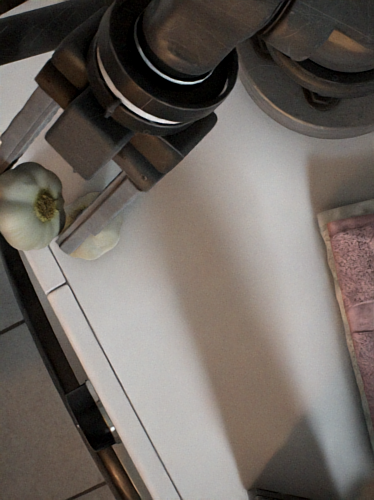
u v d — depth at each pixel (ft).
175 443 3.023
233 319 3.038
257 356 3.034
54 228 2.408
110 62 1.934
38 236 2.368
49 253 3.045
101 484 5.824
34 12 2.405
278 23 1.802
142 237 3.046
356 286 2.936
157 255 3.044
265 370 3.032
